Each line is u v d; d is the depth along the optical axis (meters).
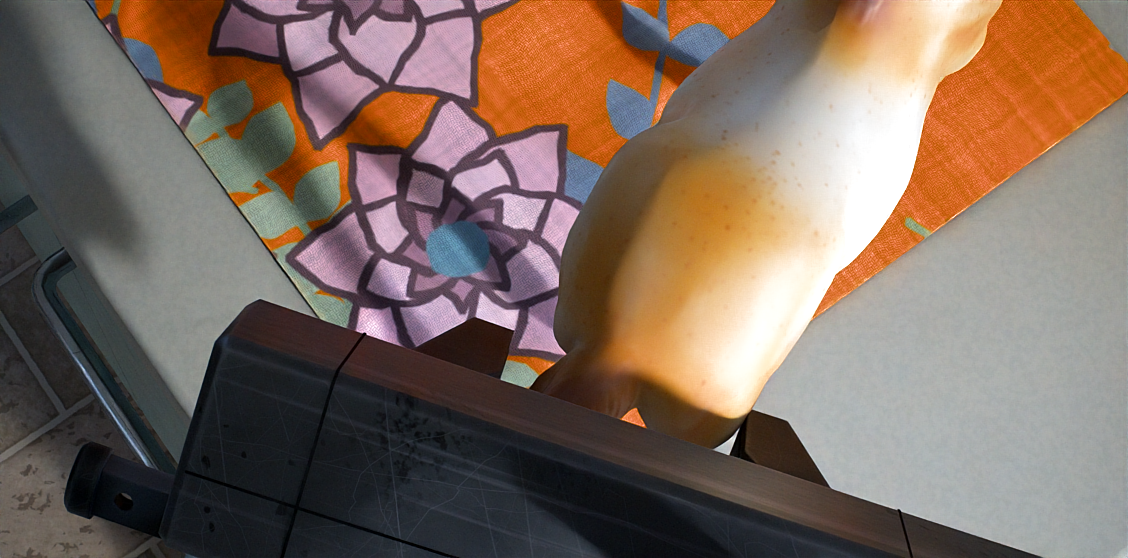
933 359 0.565
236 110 0.582
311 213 0.572
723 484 0.299
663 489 0.291
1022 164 0.582
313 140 0.580
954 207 0.577
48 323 0.674
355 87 0.585
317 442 0.291
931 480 0.554
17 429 1.430
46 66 0.586
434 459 0.291
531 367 0.559
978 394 0.562
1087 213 0.580
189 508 0.293
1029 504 0.552
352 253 0.569
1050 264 0.575
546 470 0.291
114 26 0.590
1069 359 0.566
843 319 0.568
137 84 0.585
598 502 0.291
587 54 0.590
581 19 0.593
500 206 0.575
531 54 0.589
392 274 0.567
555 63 0.589
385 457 0.291
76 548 1.404
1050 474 0.555
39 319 1.457
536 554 0.293
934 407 0.560
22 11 0.592
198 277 0.567
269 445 0.291
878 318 0.568
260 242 0.571
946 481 0.554
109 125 0.581
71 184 0.575
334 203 0.574
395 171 0.577
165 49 0.588
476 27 0.591
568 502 0.291
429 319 0.563
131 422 0.662
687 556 0.292
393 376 0.297
